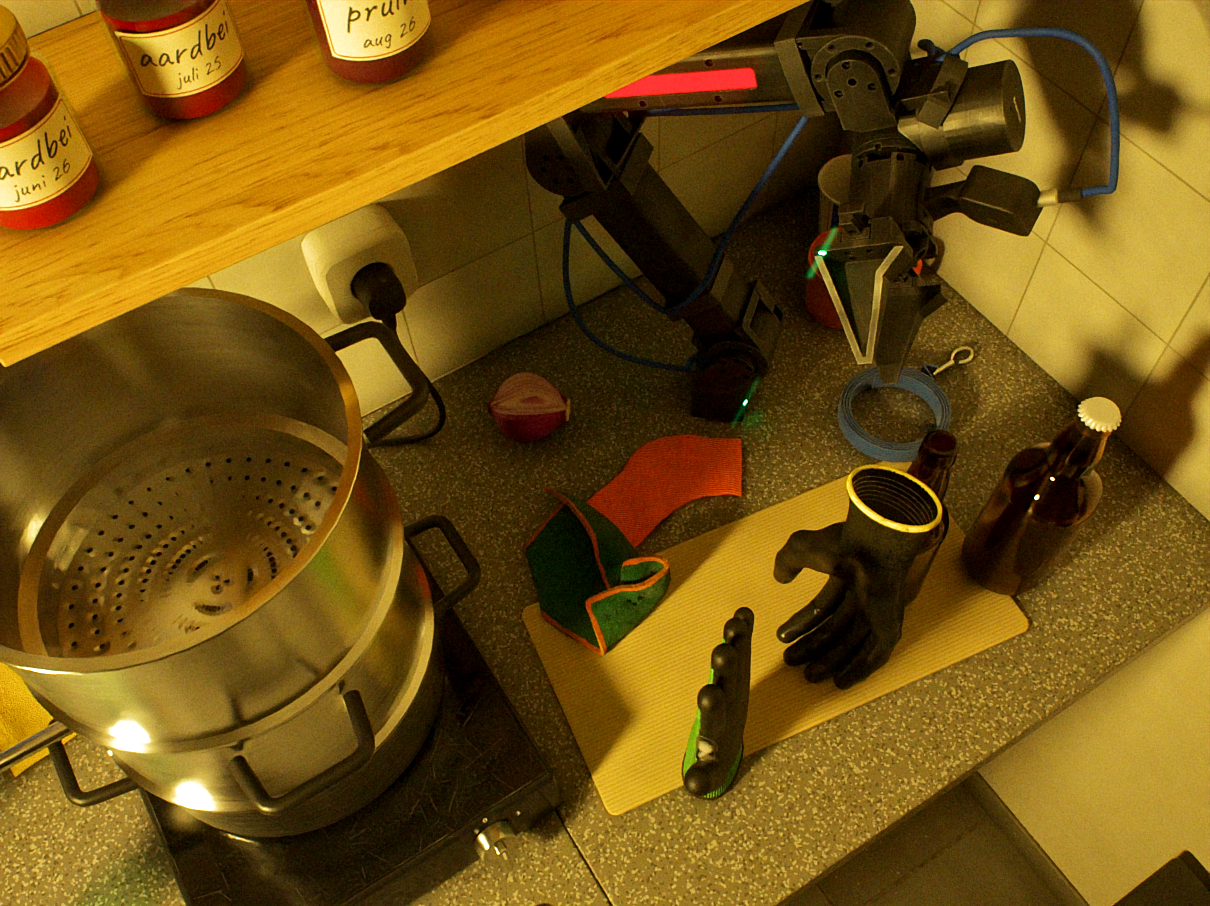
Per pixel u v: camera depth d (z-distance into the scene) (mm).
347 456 641
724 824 933
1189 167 890
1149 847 1446
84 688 612
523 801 898
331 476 821
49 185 597
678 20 695
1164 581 1031
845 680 963
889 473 878
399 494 1122
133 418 796
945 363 1165
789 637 998
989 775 1757
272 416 816
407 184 657
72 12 724
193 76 635
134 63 626
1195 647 1178
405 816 884
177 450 823
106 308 607
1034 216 771
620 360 1200
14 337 588
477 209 1051
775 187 1286
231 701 656
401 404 687
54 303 593
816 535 919
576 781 958
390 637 764
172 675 609
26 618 738
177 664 601
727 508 1095
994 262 1151
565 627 1026
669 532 1083
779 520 1082
